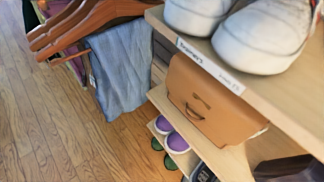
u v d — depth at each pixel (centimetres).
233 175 40.9
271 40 17.9
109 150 98.6
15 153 93.8
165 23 27.9
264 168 38.1
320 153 17.2
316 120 18.2
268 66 19.4
